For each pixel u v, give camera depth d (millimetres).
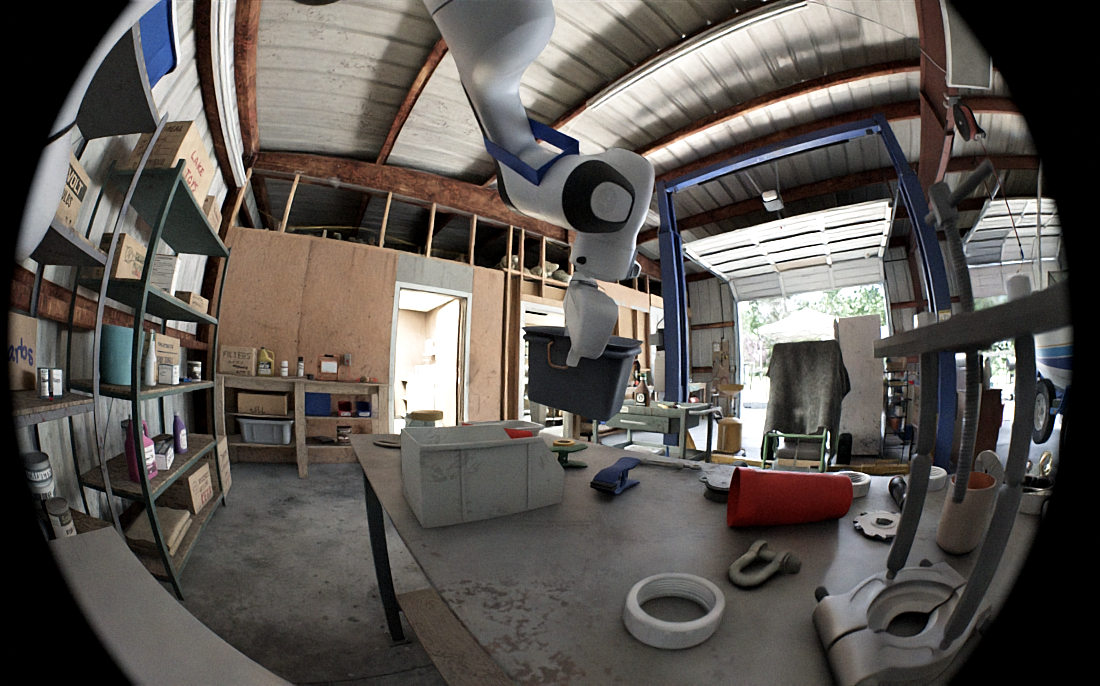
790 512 302
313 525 1559
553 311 4983
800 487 308
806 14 1074
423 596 899
